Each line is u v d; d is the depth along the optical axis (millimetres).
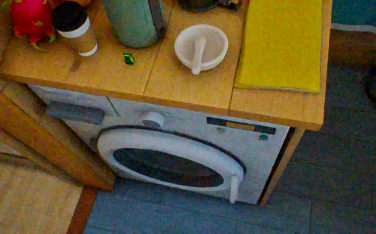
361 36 1486
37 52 723
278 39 673
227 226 1390
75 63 701
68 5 630
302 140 1528
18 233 1454
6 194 1537
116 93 670
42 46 729
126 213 1449
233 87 645
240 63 659
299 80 623
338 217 1369
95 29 738
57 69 698
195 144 858
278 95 627
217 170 910
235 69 661
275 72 637
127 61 682
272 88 634
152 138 855
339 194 1409
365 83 1629
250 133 751
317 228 1358
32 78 696
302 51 654
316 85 619
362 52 1575
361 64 1652
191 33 667
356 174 1440
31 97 853
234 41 691
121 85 667
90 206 1475
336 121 1555
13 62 716
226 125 736
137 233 1408
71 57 709
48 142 975
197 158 866
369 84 1578
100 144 973
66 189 1524
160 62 684
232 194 939
